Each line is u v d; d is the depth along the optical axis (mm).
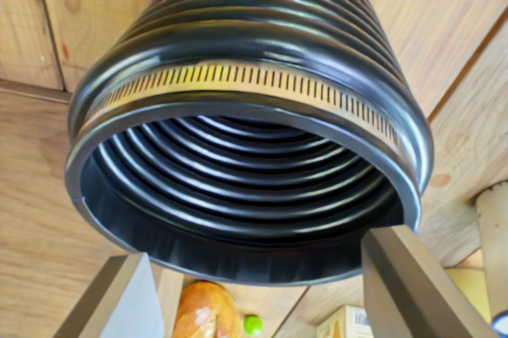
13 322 224
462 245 545
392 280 73
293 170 260
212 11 145
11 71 302
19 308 228
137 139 224
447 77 266
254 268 230
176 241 228
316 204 240
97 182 191
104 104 149
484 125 382
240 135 271
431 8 232
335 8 161
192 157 251
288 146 263
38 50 284
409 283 70
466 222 504
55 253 247
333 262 215
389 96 145
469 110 370
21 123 290
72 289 237
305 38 135
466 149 408
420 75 267
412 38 248
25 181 268
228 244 240
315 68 138
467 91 354
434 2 229
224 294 547
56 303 232
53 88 311
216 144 264
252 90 129
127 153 218
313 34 137
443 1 229
